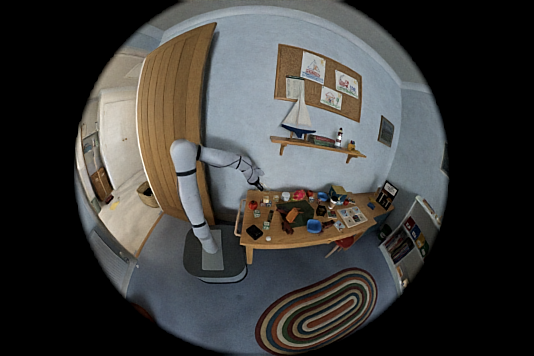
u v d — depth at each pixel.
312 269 0.716
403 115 0.519
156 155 0.721
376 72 0.418
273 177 0.990
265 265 0.789
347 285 0.433
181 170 0.313
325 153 0.888
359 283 0.387
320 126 0.787
